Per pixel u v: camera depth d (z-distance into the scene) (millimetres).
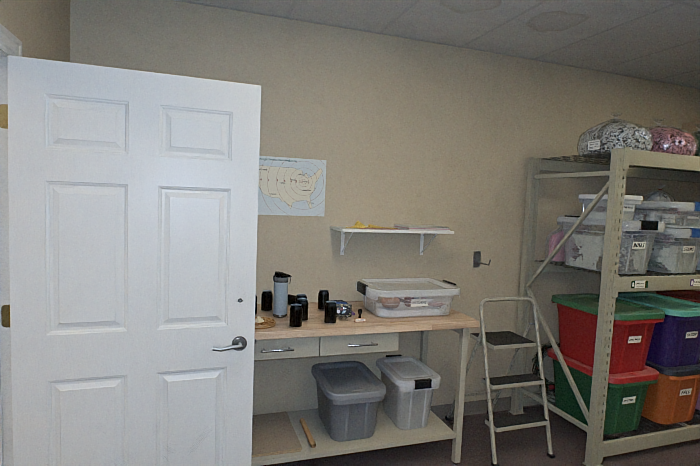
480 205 3280
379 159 3008
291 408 2961
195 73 2612
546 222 3477
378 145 2998
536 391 3525
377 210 3034
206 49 2620
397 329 2482
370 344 2441
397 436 2650
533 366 3481
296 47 2779
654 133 3009
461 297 3295
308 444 2524
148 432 1874
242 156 1913
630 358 2866
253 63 2708
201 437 1953
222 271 1933
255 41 2701
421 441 2642
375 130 2983
